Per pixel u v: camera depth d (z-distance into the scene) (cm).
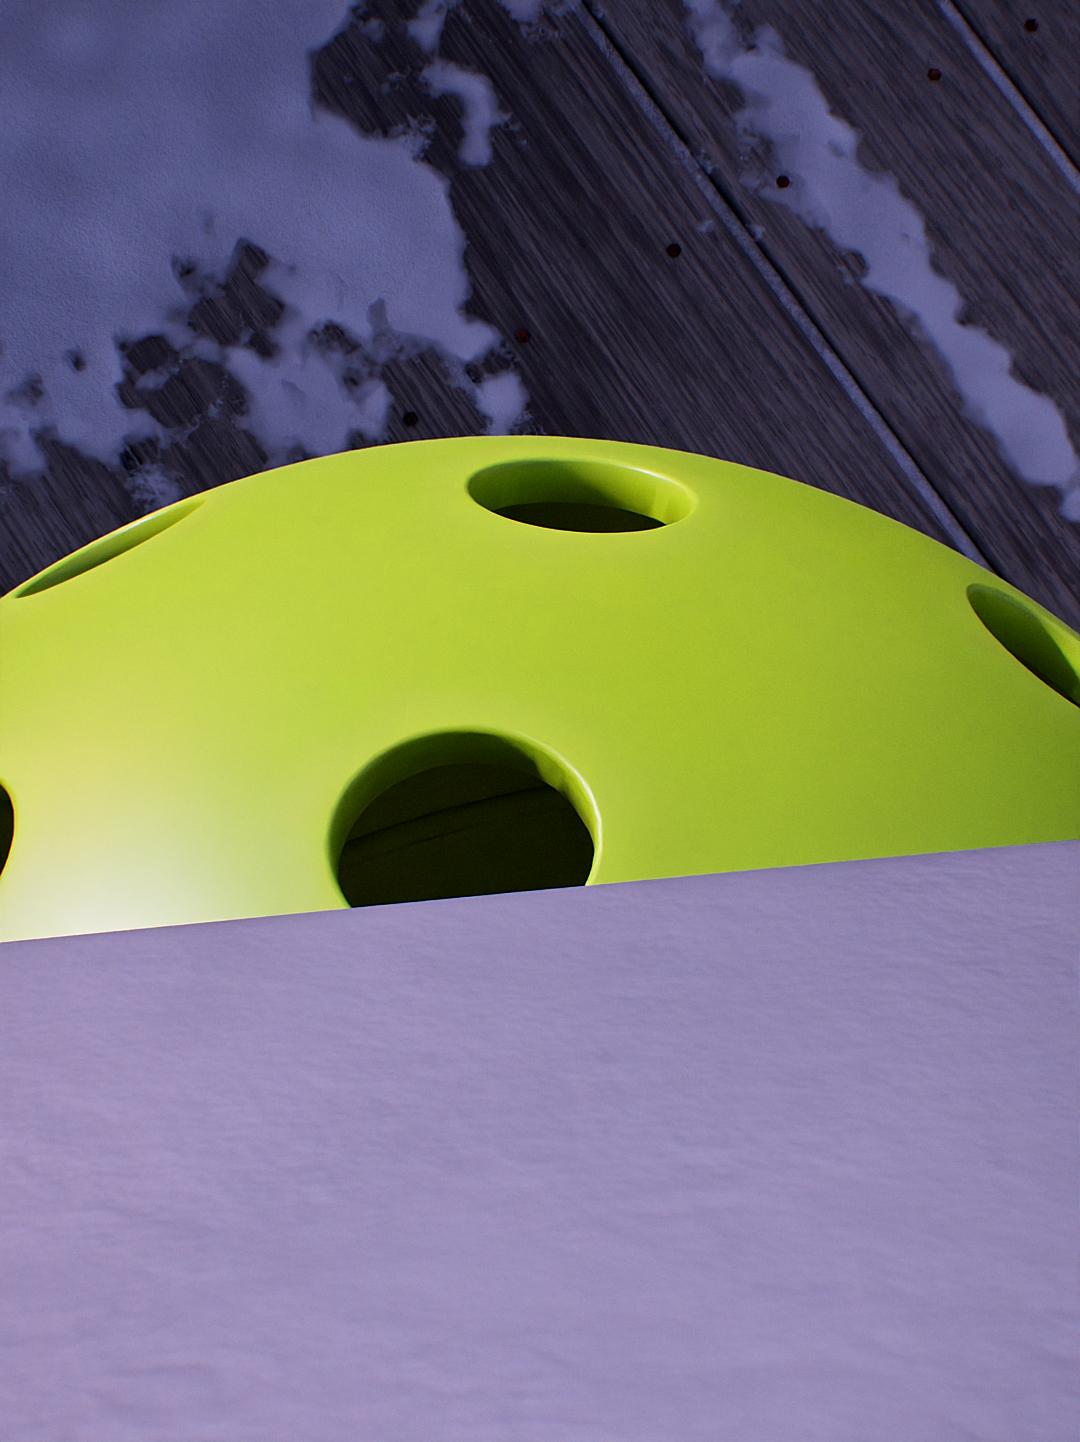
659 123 112.1
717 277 110.3
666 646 8.4
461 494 9.2
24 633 9.2
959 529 108.7
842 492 108.5
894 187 111.6
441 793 13.6
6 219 109.2
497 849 13.8
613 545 8.9
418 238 110.0
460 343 109.0
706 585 8.7
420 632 8.4
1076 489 108.9
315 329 109.0
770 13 113.1
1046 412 109.6
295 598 8.7
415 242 109.9
